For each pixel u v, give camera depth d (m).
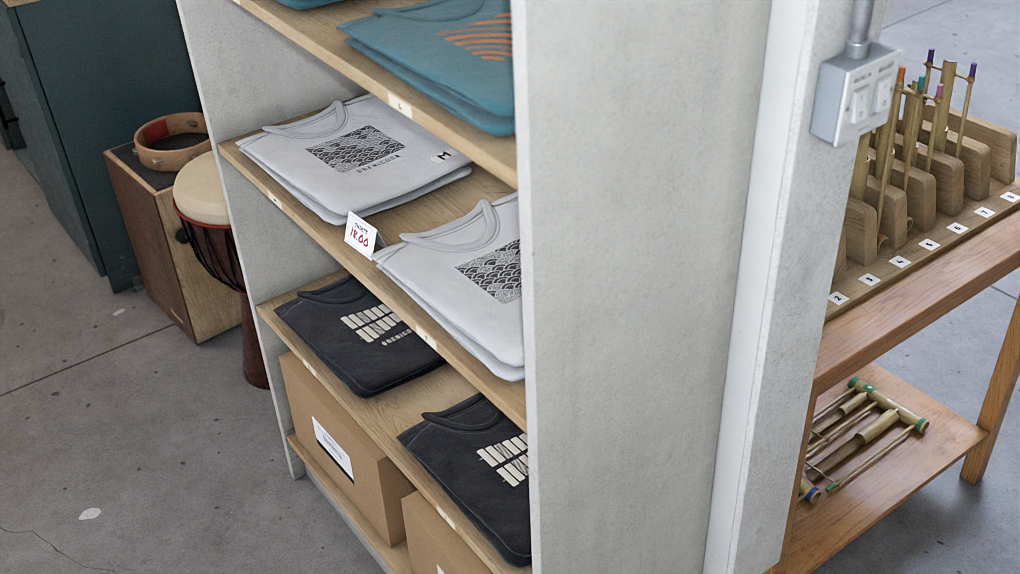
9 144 3.423
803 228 1.221
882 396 2.181
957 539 2.108
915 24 4.211
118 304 2.854
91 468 2.352
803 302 1.307
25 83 2.578
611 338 1.183
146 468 2.345
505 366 1.254
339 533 2.172
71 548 2.168
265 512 2.226
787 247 1.219
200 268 2.584
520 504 1.523
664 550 1.521
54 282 2.950
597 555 1.403
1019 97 3.660
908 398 2.215
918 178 1.715
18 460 2.382
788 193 1.166
